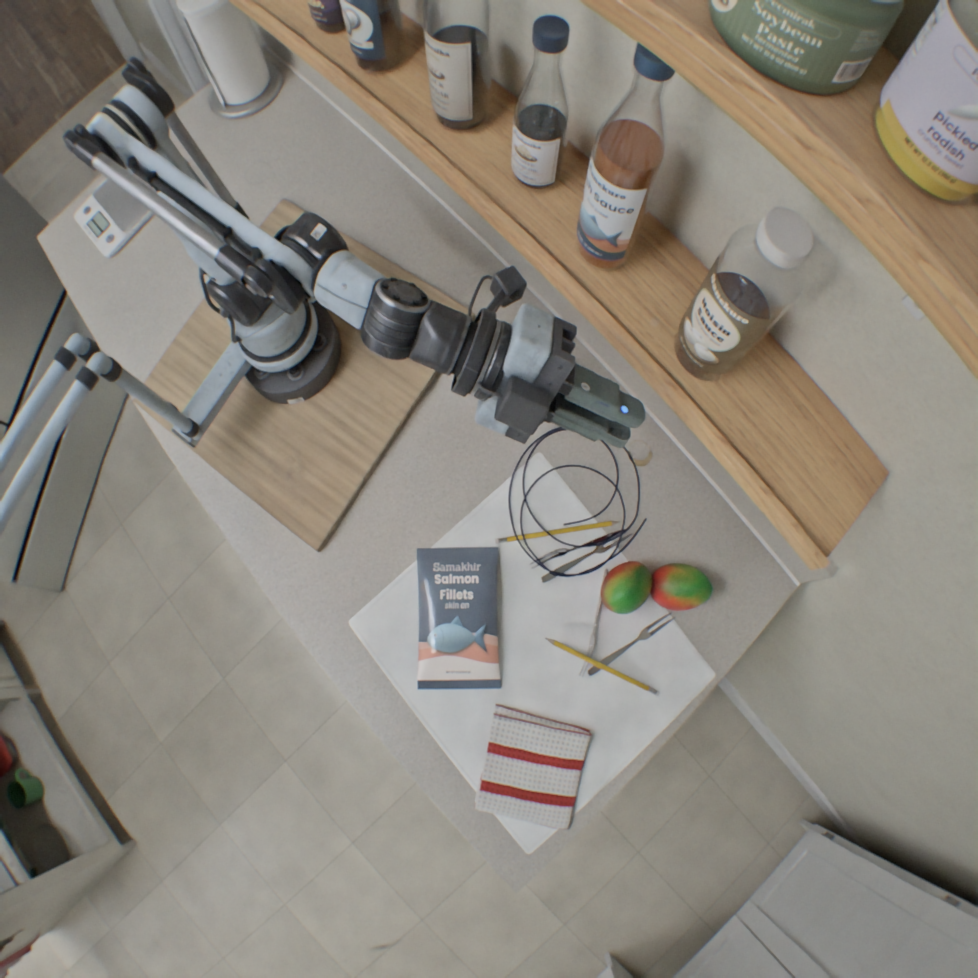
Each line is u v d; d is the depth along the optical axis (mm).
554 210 619
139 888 1597
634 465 905
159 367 909
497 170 628
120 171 422
